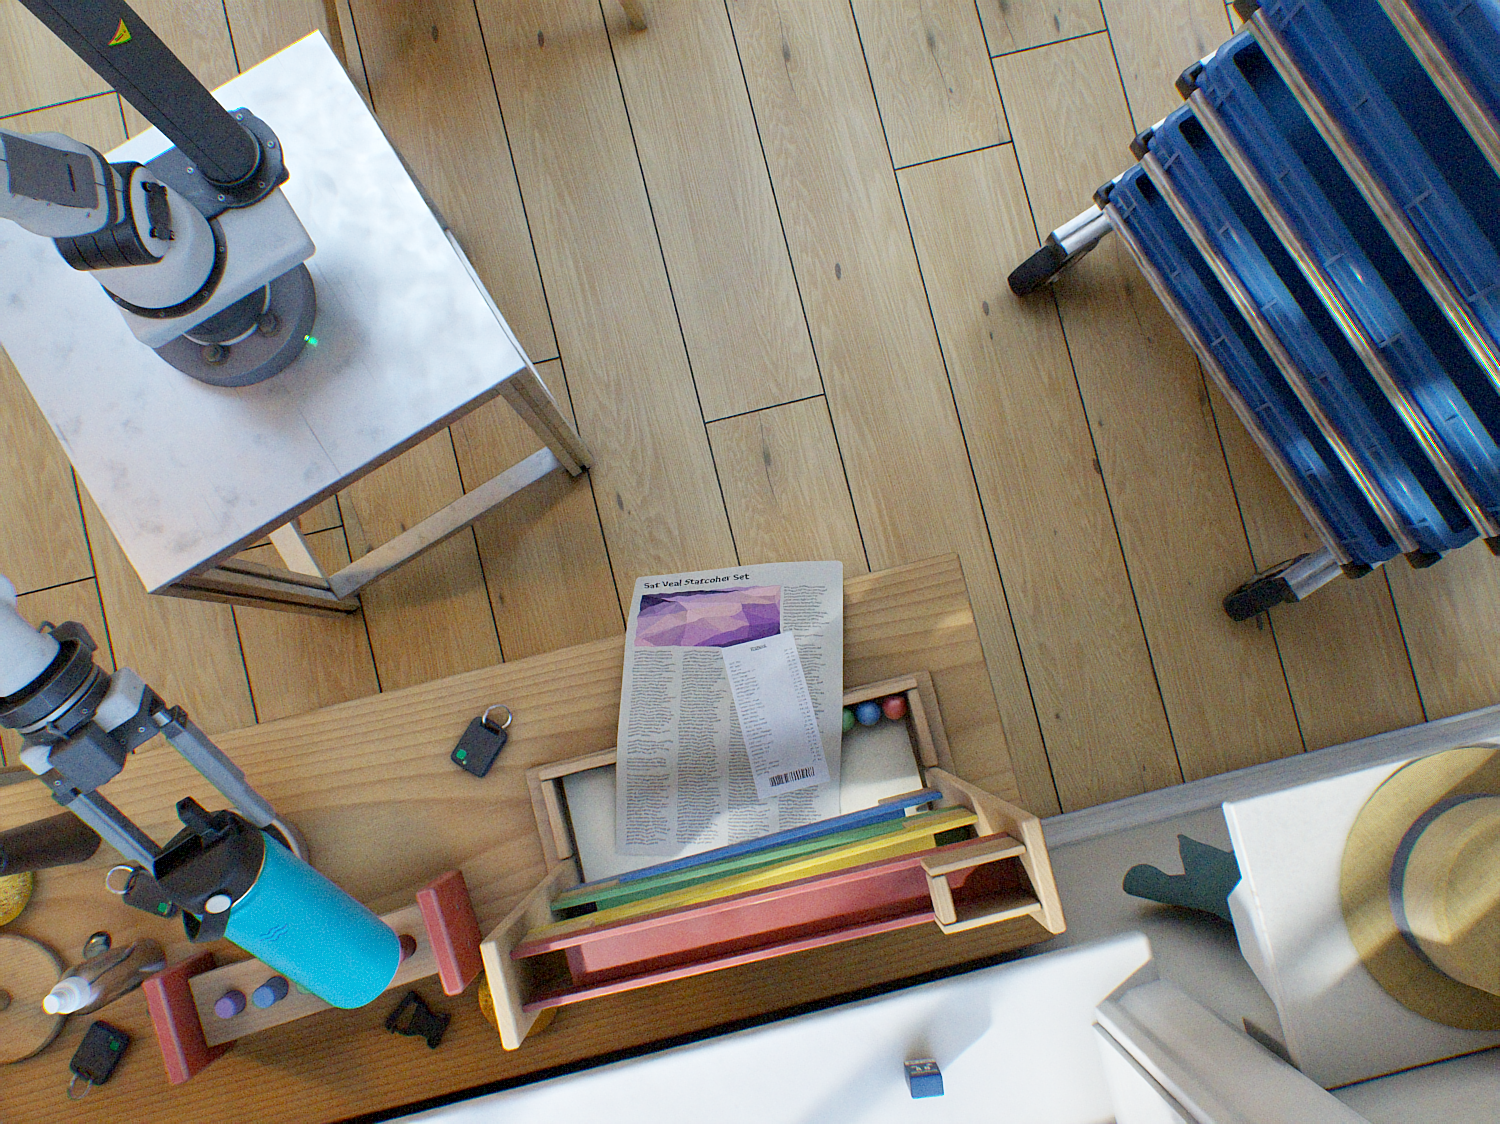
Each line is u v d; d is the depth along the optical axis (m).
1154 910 1.485
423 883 1.353
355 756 1.362
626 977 0.949
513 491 2.015
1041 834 0.866
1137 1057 1.029
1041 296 2.182
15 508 2.150
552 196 2.189
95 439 1.455
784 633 1.359
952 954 1.351
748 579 1.391
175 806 1.357
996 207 2.192
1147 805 2.057
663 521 2.154
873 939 1.352
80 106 2.195
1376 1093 0.872
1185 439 2.167
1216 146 1.540
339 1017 1.344
